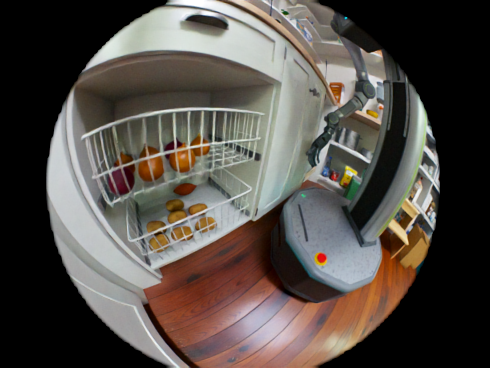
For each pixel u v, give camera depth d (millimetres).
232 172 578
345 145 900
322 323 186
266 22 105
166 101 398
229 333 199
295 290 308
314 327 181
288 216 422
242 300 335
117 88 122
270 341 163
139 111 333
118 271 163
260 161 431
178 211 465
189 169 291
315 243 320
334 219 414
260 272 453
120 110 261
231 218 567
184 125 526
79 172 69
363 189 355
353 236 329
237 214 594
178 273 388
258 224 700
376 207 261
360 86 271
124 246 190
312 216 426
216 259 488
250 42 149
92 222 100
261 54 186
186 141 578
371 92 238
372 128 735
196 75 225
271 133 371
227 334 194
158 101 371
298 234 352
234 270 453
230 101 441
